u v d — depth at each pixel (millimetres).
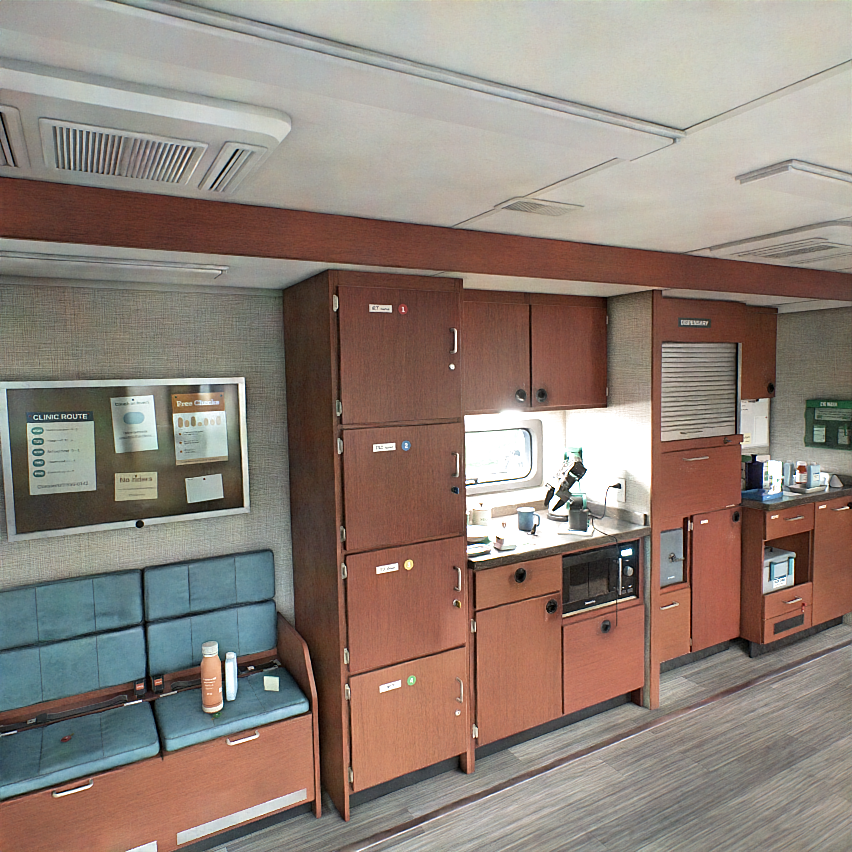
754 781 2506
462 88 1123
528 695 2698
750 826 2260
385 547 2344
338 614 2269
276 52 971
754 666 3477
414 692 2416
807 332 4132
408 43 999
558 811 2358
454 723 2516
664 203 1982
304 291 2404
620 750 2730
